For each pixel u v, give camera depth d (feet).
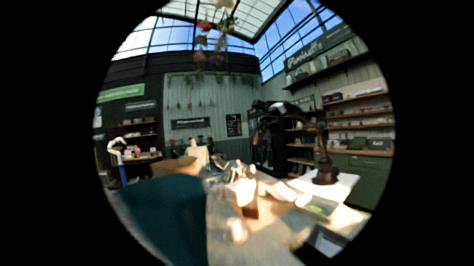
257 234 1.256
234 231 1.156
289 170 10.397
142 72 9.469
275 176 9.902
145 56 9.436
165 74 10.494
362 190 3.620
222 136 12.752
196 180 0.969
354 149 4.373
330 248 2.456
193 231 0.607
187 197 0.983
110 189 6.762
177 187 1.010
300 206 1.566
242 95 13.656
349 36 4.176
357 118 5.150
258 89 14.432
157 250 0.444
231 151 13.066
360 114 4.691
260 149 11.639
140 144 9.567
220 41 3.343
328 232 1.030
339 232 0.912
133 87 9.117
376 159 3.155
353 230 0.838
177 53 11.147
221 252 0.974
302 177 3.017
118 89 8.366
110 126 8.087
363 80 4.406
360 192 3.699
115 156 8.312
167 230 0.463
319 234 2.340
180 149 9.879
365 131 4.748
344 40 4.577
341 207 1.295
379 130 3.953
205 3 2.321
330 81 6.489
